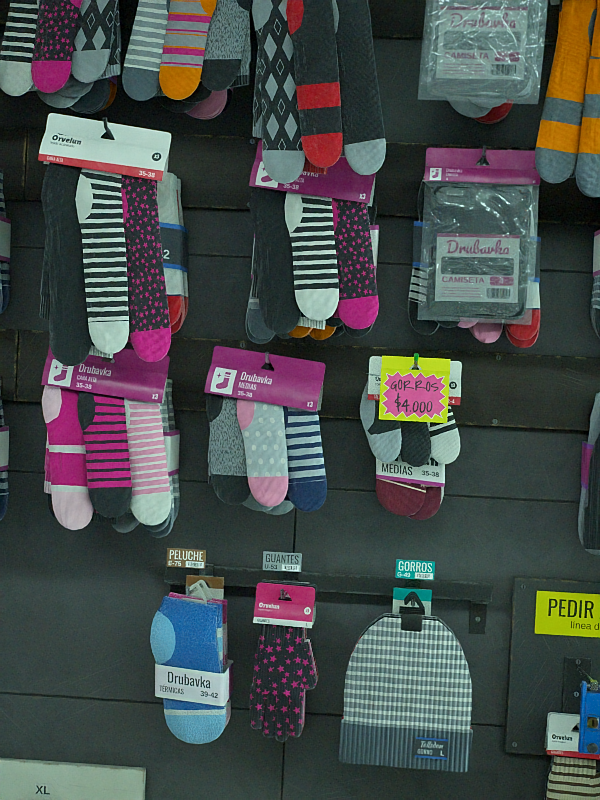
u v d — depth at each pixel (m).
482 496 2.470
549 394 2.440
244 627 2.502
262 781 2.507
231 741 2.509
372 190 2.324
